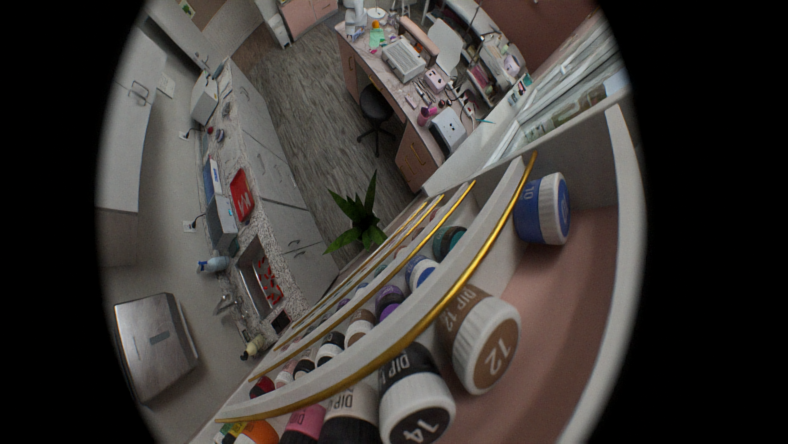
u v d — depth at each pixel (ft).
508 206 0.263
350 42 3.034
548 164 0.239
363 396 0.251
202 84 1.891
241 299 2.185
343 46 3.447
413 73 2.817
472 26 3.646
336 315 0.657
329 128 5.471
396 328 0.307
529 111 1.327
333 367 0.302
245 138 2.623
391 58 2.722
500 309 0.166
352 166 5.370
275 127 5.516
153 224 0.742
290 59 5.768
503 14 2.917
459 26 5.135
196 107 1.911
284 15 4.257
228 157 2.396
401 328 0.307
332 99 5.554
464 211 0.682
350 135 5.444
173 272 1.002
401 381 0.202
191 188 1.910
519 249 0.313
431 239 0.675
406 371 0.217
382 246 1.329
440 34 3.338
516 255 0.313
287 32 5.732
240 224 2.310
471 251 0.316
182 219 1.492
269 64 5.794
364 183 5.330
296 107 5.558
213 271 1.840
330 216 5.268
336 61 5.693
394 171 5.350
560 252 0.182
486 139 1.942
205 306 1.459
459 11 3.639
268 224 2.315
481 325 0.172
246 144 2.590
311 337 0.648
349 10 2.282
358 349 0.310
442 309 0.246
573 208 0.178
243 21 5.018
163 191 1.067
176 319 0.693
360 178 5.342
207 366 0.963
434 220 0.685
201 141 2.464
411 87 2.930
